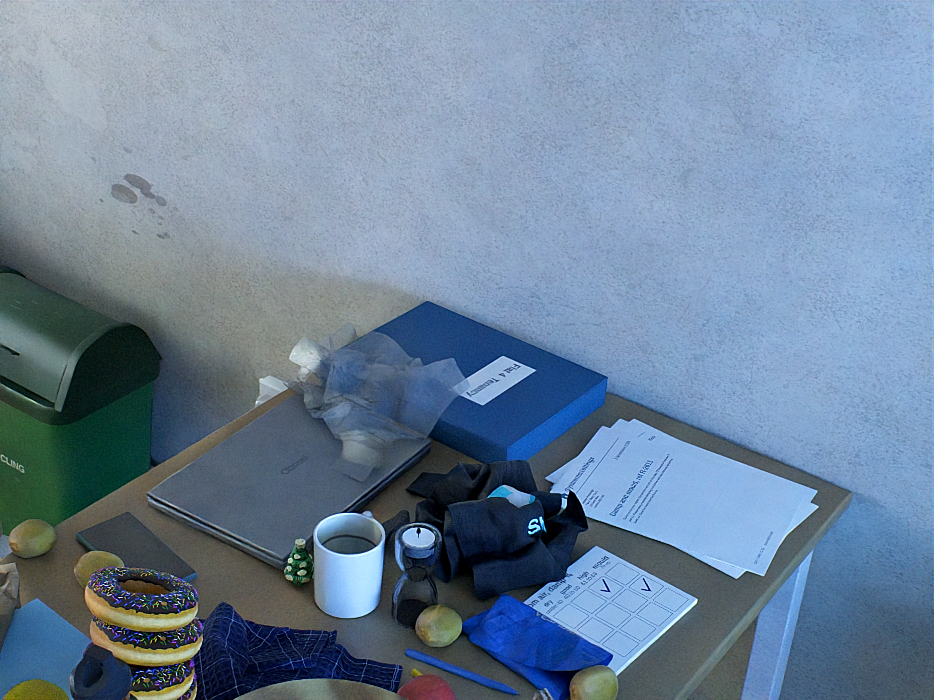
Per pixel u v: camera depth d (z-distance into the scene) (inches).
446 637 62.99
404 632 64.65
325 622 64.89
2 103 107.92
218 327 103.07
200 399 107.48
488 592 66.83
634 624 65.72
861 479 76.60
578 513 70.78
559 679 61.75
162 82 96.75
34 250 112.66
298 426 76.92
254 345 101.50
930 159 67.76
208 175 97.58
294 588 66.79
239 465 73.45
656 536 71.74
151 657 51.39
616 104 76.66
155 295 105.91
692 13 72.07
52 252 111.37
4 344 102.71
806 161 71.50
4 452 106.27
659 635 65.39
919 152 67.94
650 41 74.05
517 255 84.52
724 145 73.83
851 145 69.80
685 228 77.08
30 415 101.03
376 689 56.73
